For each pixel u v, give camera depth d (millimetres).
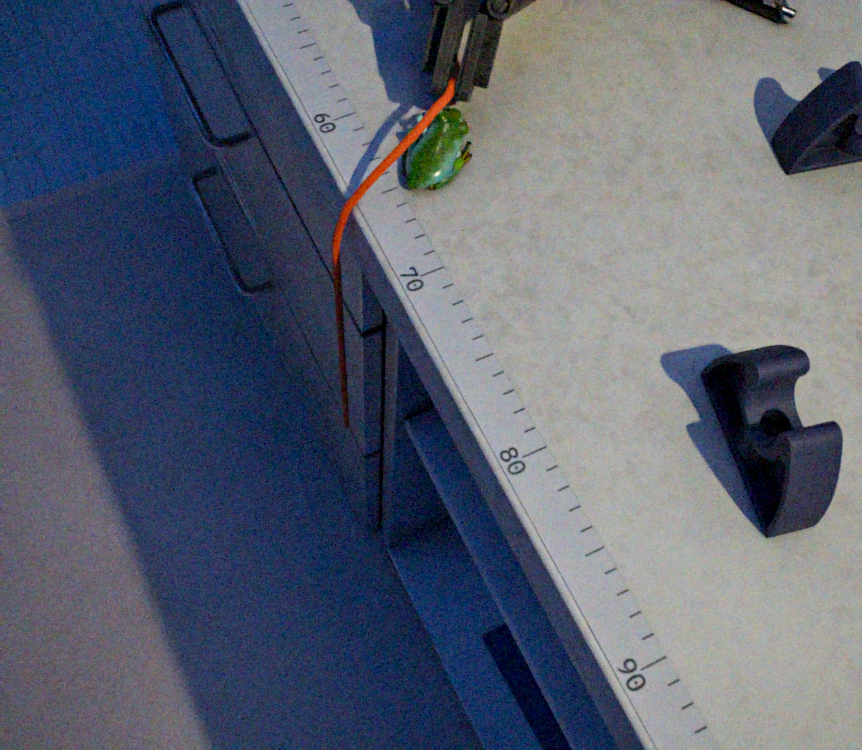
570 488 455
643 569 441
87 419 1393
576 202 521
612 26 574
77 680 1248
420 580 1196
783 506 428
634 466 461
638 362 484
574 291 498
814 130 514
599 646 426
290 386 1434
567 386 476
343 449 1095
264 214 971
